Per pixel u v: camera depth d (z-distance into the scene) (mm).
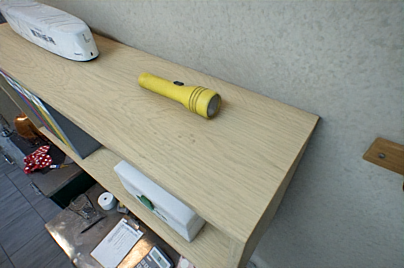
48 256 1736
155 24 455
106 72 468
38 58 525
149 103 387
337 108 326
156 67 474
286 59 329
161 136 330
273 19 306
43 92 424
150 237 1085
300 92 347
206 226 590
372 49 259
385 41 248
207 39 396
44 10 518
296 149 303
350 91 301
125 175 568
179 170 286
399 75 258
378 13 238
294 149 303
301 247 641
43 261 1714
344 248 519
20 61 516
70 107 388
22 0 578
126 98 400
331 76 304
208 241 563
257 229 279
